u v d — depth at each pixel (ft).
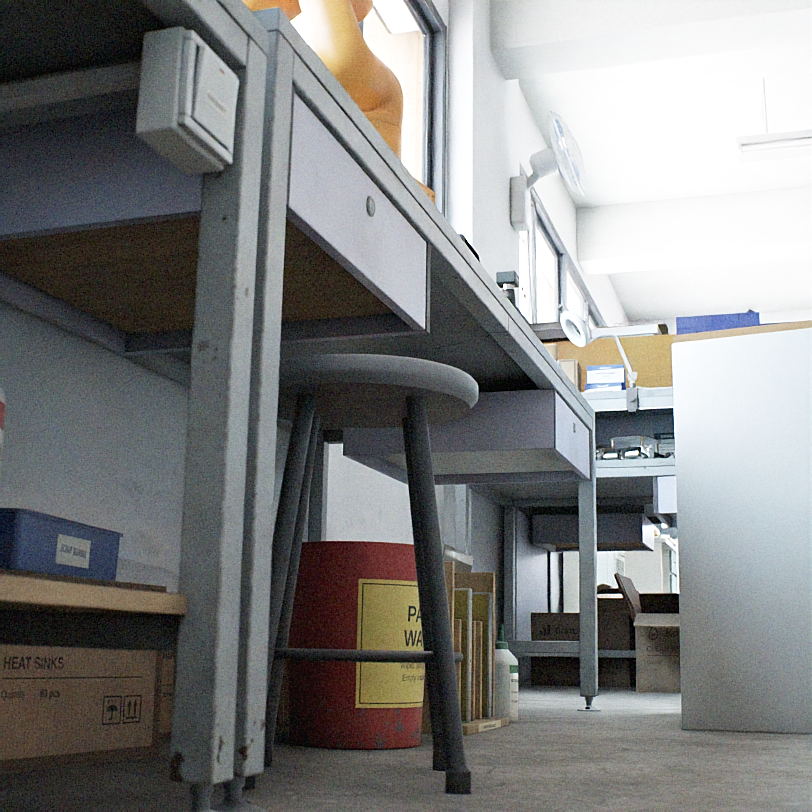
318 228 3.915
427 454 4.164
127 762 4.491
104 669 4.483
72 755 4.279
